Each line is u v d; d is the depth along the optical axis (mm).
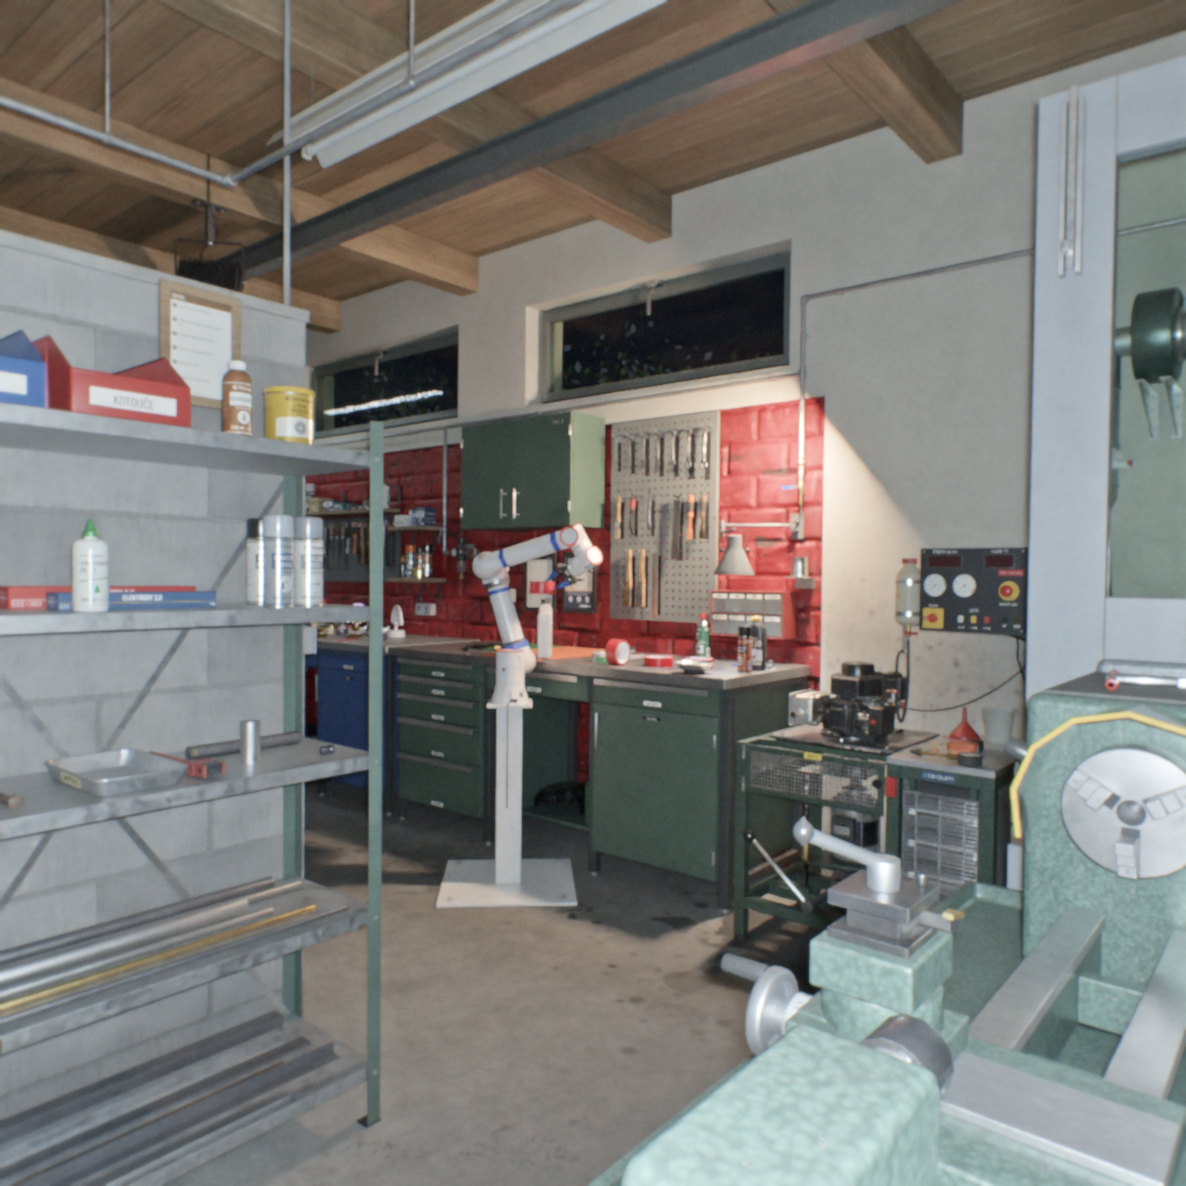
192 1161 1745
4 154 3936
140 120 3627
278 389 1951
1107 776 883
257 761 1952
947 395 3475
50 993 1626
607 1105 2156
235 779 1796
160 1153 1737
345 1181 1877
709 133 3687
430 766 4431
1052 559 1436
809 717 3090
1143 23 2932
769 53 2641
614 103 3014
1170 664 1160
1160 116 1337
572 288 4698
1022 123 3291
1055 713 976
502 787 3642
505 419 4941
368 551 5756
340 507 5818
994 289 3360
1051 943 864
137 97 3451
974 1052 626
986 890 1328
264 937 1901
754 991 653
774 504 3968
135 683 2003
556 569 3805
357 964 2918
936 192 3492
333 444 5980
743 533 4068
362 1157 1954
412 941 3105
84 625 1572
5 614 1508
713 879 3383
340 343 6023
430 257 4876
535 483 4526
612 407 4536
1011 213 3319
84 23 2989
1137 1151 508
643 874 3827
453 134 3307
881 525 3649
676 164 3969
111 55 3171
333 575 6118
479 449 4786
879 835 3203
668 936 3171
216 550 2141
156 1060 2004
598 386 4707
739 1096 337
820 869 3593
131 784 1668
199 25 2993
